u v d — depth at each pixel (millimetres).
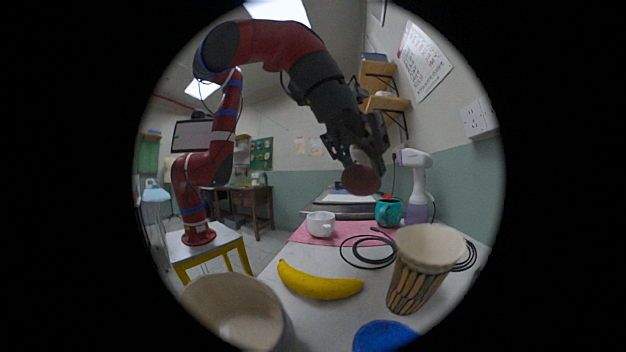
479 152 113
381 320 59
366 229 347
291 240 290
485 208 86
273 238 1648
